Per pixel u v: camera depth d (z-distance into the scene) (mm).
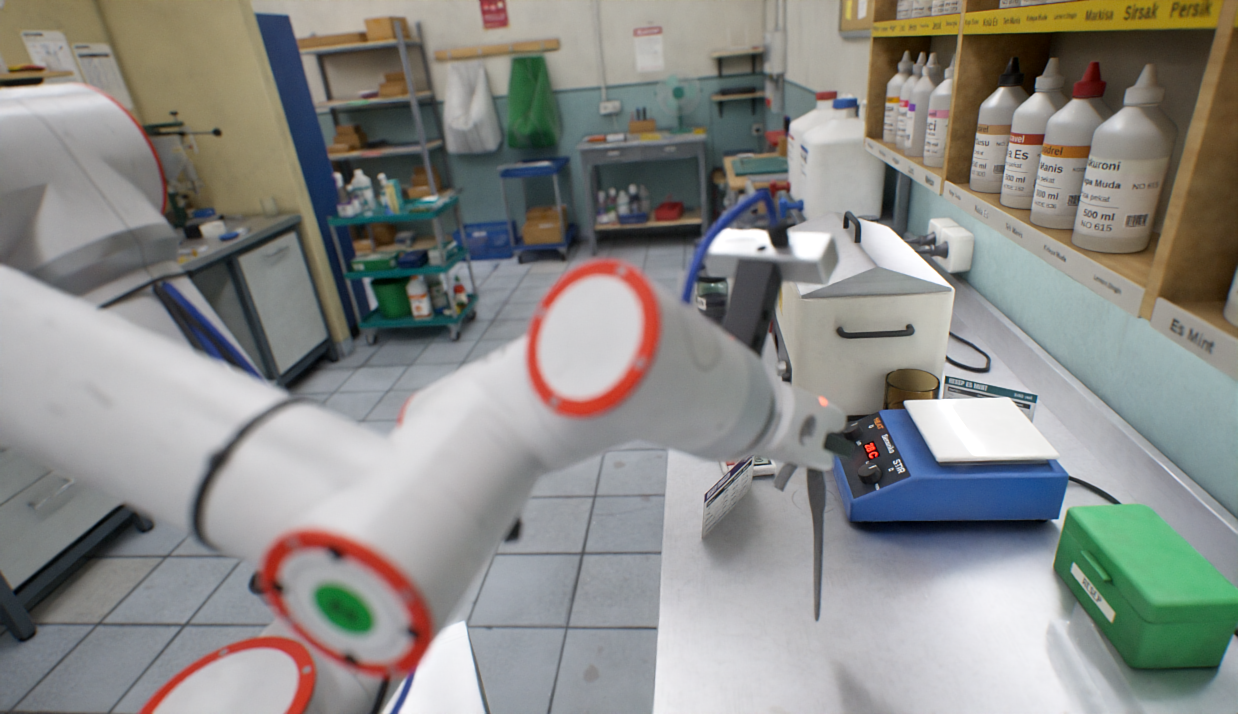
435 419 325
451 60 5154
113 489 288
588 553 2126
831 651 667
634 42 4980
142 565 2275
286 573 268
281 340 3256
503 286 4714
